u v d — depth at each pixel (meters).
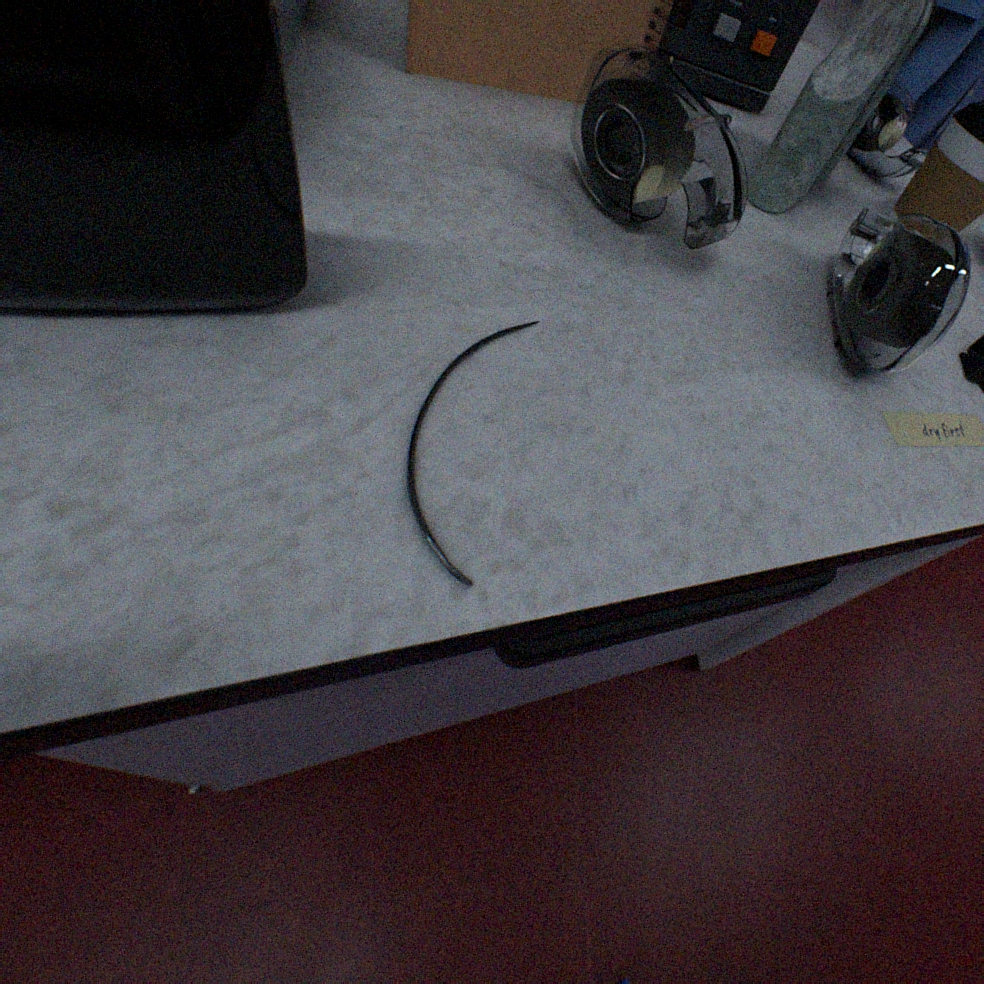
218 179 0.106
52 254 0.104
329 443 0.124
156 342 0.123
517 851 0.658
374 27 0.270
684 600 0.146
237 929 0.537
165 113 0.094
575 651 0.229
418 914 0.592
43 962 0.483
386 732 0.531
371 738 0.534
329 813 0.615
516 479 0.137
